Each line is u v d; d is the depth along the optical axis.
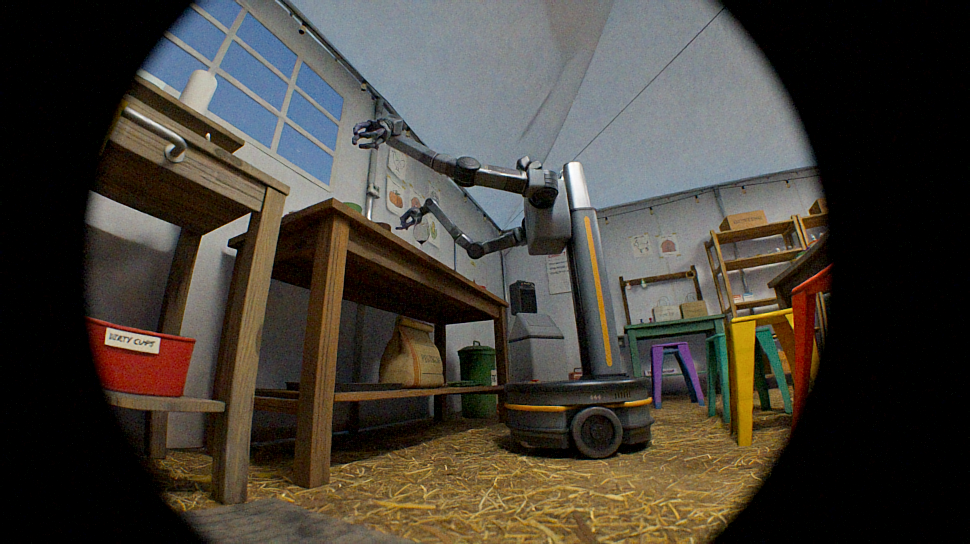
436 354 1.766
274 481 0.802
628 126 3.254
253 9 1.525
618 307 3.805
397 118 1.455
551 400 1.125
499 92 2.697
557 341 2.742
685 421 1.604
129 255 0.954
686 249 3.625
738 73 2.600
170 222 0.999
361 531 0.531
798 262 1.424
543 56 2.579
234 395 0.668
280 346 1.448
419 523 0.584
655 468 0.848
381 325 2.096
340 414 1.680
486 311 2.109
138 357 0.590
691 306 3.203
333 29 1.943
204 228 1.054
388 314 2.181
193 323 1.123
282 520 0.549
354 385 1.121
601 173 3.727
